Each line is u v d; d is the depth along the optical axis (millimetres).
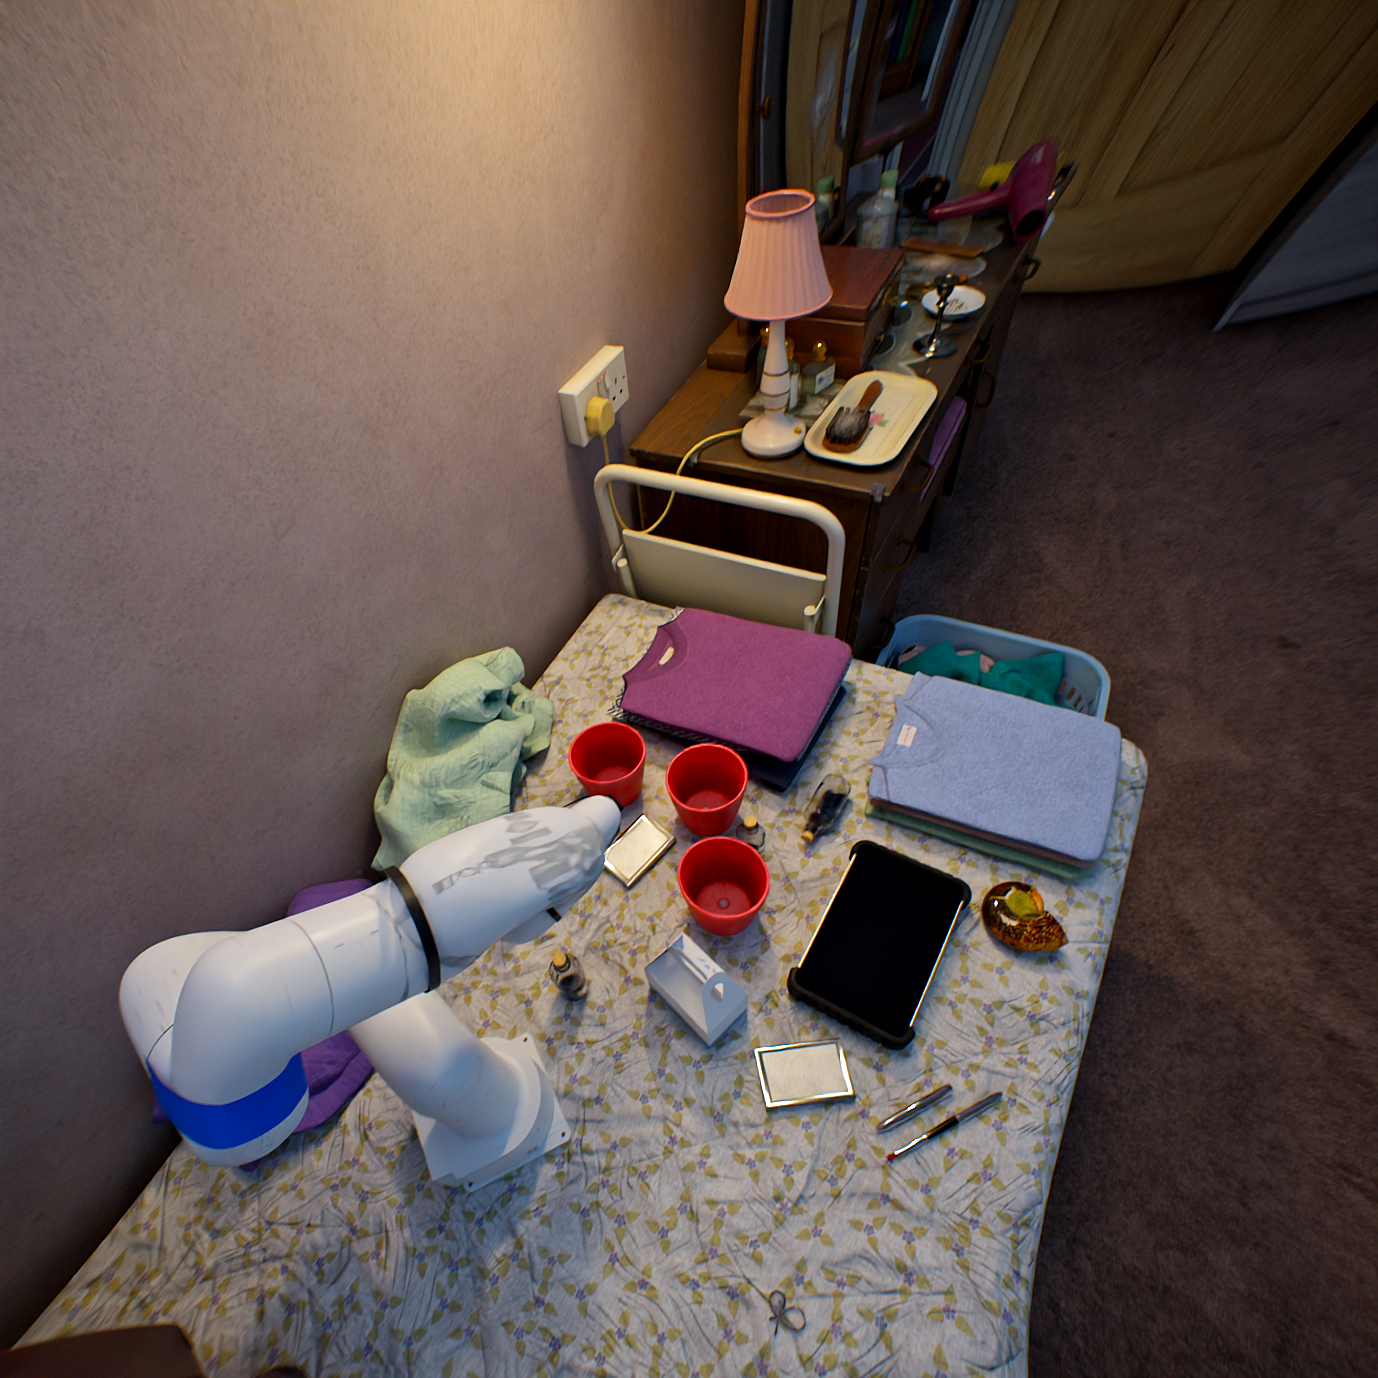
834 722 1062
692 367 1393
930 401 1151
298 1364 718
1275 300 2320
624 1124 800
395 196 723
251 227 616
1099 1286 1072
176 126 559
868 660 1593
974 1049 783
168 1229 813
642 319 1189
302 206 647
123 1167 862
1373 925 1301
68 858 677
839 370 1249
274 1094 428
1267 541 1831
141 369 583
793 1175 745
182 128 562
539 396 1035
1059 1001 794
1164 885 1380
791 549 1252
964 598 1890
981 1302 660
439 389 871
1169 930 1331
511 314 929
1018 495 2085
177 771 749
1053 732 930
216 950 406
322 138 644
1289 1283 1074
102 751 672
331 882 1017
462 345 877
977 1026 795
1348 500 1861
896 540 1340
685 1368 667
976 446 2244
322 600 832
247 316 642
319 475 771
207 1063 390
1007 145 2509
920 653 1431
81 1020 746
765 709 992
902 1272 680
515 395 991
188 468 648
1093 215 2519
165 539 654
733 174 1268
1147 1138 1157
